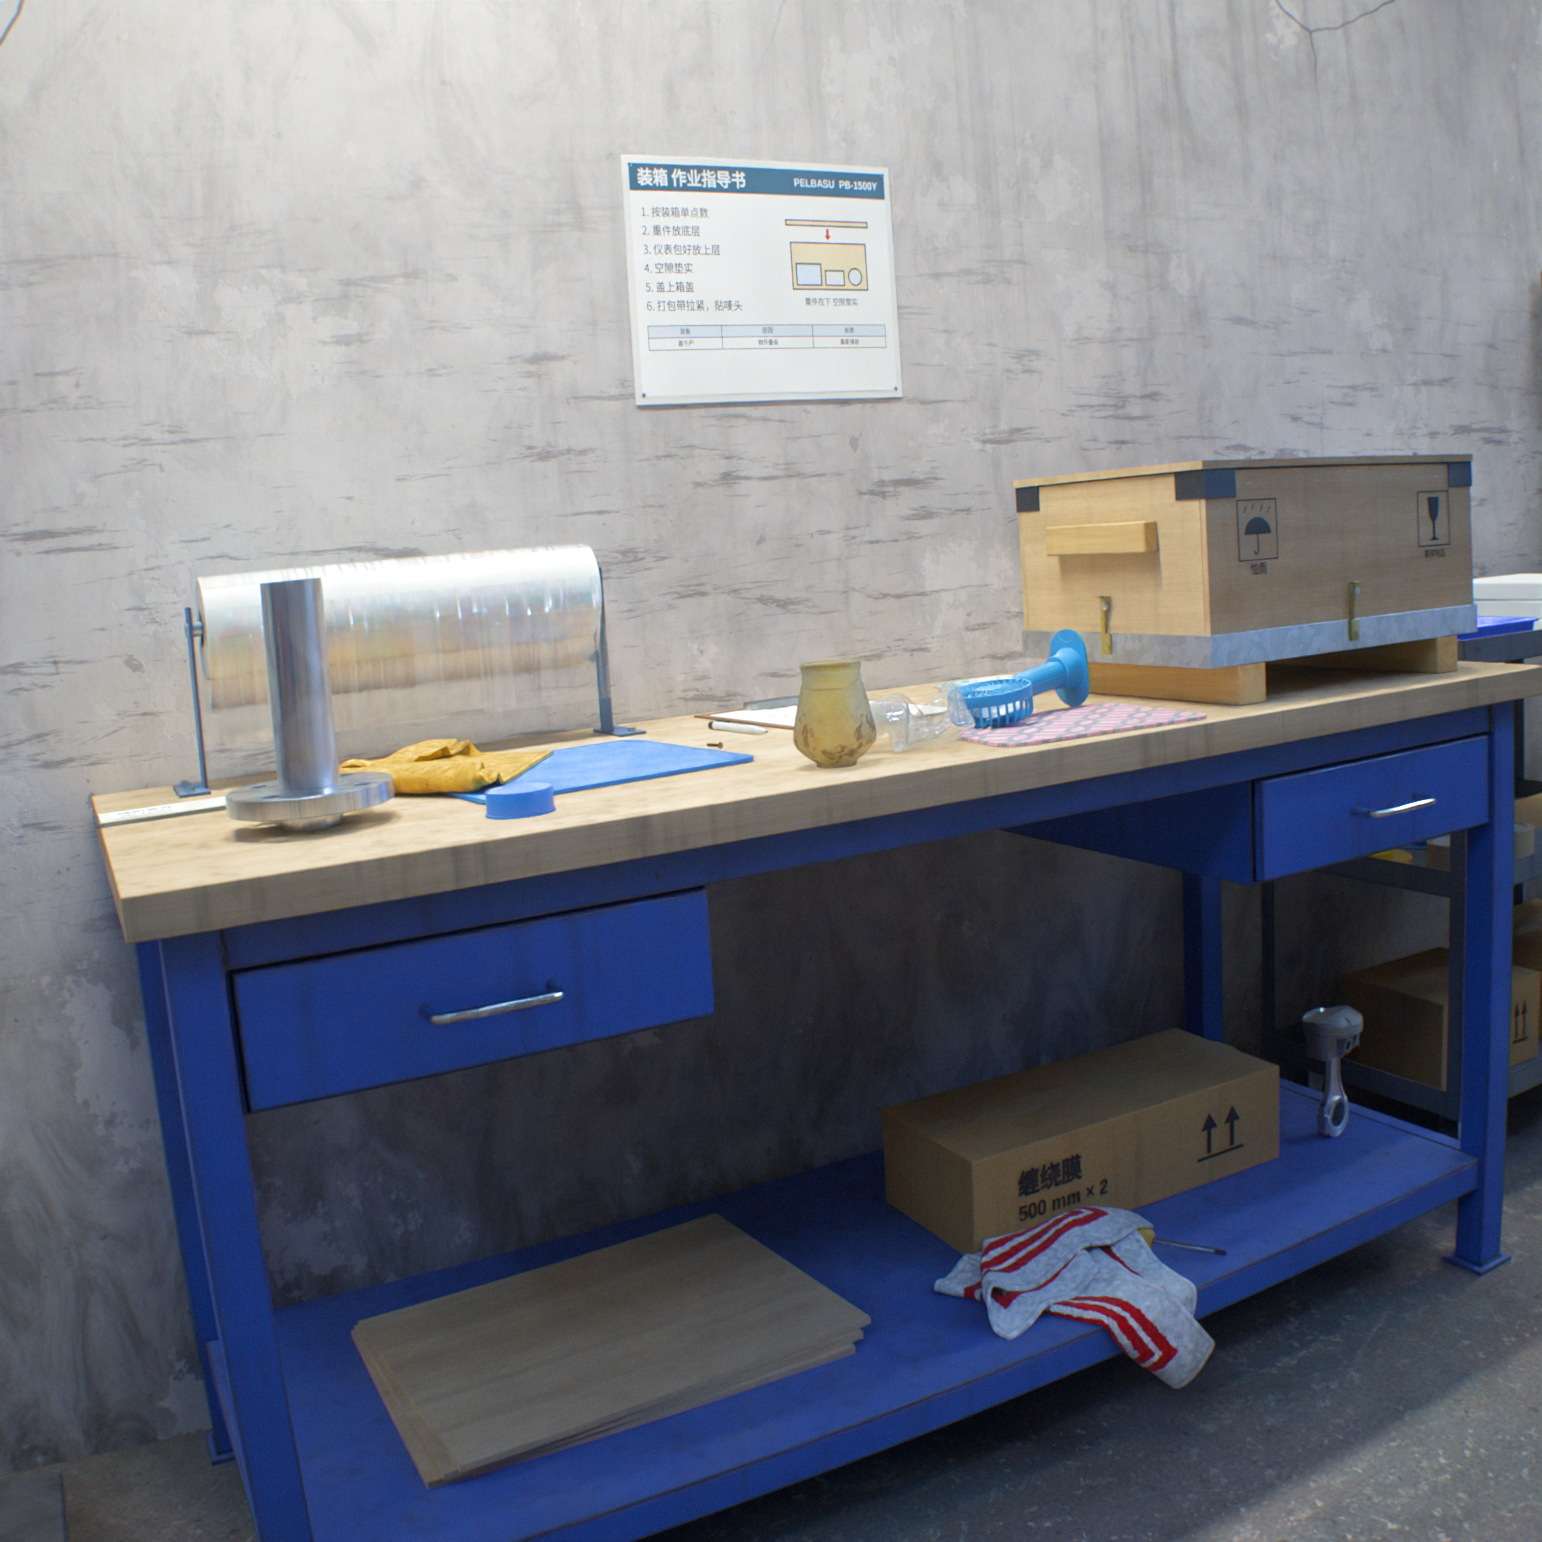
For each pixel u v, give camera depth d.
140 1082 1.852
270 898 1.219
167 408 1.809
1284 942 2.777
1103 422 2.485
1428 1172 2.036
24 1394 1.797
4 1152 1.774
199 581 1.731
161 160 1.776
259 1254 1.262
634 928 1.411
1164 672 1.912
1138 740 1.634
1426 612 1.948
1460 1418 1.717
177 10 1.765
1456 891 2.242
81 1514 1.707
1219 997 2.593
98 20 1.720
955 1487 1.721
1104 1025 2.584
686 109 2.100
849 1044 2.345
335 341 1.901
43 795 1.773
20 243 1.705
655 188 2.085
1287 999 2.794
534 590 1.890
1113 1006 2.590
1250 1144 2.122
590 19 2.022
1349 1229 1.930
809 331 2.215
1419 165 2.819
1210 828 1.856
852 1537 1.642
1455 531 1.971
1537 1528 1.482
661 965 1.427
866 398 2.272
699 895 1.440
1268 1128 2.135
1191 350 2.565
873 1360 1.709
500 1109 2.086
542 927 1.369
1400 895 2.927
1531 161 2.993
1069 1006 2.544
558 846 1.335
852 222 2.234
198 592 1.746
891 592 2.318
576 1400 1.610
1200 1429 1.782
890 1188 2.121
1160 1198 2.054
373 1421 1.631
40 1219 1.800
